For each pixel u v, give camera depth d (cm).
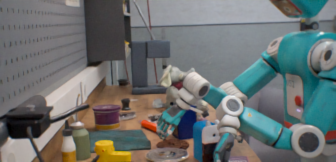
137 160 125.5
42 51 123.3
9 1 96.3
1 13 90.9
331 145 117.8
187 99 117.9
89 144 129.7
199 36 453.8
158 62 457.0
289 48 118.1
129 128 163.5
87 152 128.3
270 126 104.8
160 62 457.0
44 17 127.0
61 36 149.6
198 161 122.8
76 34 179.1
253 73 133.2
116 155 121.4
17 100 99.4
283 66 123.3
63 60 151.5
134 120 176.5
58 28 145.3
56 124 121.5
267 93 344.0
